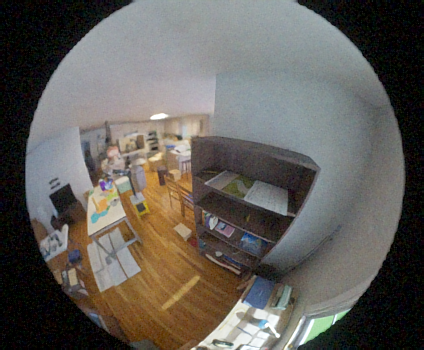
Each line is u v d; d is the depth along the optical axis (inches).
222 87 29.50
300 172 24.35
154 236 68.55
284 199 23.82
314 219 25.15
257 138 30.10
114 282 23.76
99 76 9.53
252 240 36.06
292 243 32.44
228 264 44.16
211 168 39.55
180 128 245.80
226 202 40.23
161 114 147.97
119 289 21.63
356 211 11.55
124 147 170.84
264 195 25.48
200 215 44.28
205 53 15.69
